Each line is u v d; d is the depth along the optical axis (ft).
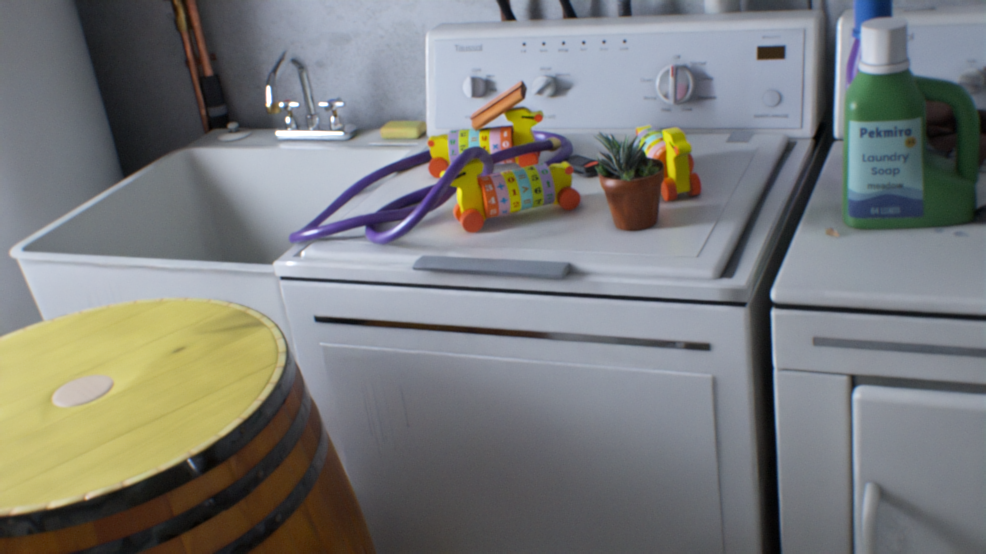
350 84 8.245
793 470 5.190
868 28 4.948
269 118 8.624
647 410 5.336
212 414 4.627
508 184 5.623
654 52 6.582
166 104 8.919
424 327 5.606
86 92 7.880
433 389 5.745
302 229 6.199
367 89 8.212
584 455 5.578
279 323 6.349
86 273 6.706
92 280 6.717
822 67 6.440
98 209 7.503
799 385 4.998
